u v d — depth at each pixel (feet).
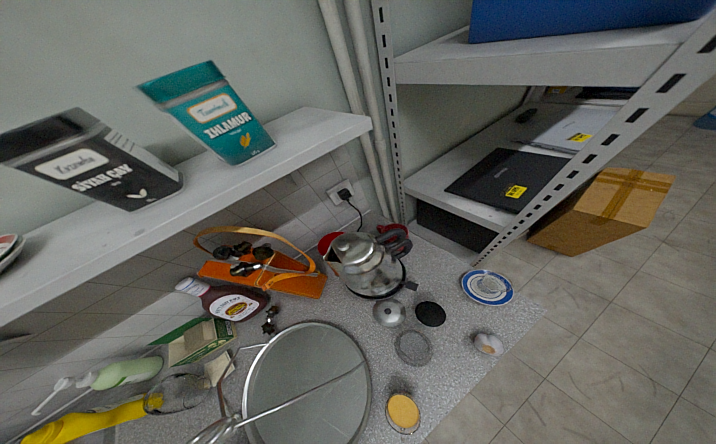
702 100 5.613
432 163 2.585
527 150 2.329
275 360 1.640
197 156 1.089
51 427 1.231
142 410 1.545
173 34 0.796
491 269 4.322
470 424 2.936
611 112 2.322
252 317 1.877
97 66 0.747
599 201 3.206
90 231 0.784
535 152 2.276
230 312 1.744
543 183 1.876
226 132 0.750
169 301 1.682
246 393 1.497
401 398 1.204
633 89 2.456
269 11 0.904
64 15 0.649
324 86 1.258
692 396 2.647
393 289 1.682
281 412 1.408
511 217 1.795
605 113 2.335
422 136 2.200
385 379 1.404
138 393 1.732
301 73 1.139
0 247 0.775
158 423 1.548
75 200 0.957
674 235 3.939
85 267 0.648
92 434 1.756
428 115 2.020
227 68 0.951
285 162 0.805
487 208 1.920
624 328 3.229
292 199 1.701
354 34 1.080
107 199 0.716
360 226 2.397
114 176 0.676
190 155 1.099
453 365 1.368
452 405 1.244
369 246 1.181
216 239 1.534
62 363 1.492
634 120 0.757
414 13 1.272
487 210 1.905
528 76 0.871
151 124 0.931
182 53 0.842
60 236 0.818
